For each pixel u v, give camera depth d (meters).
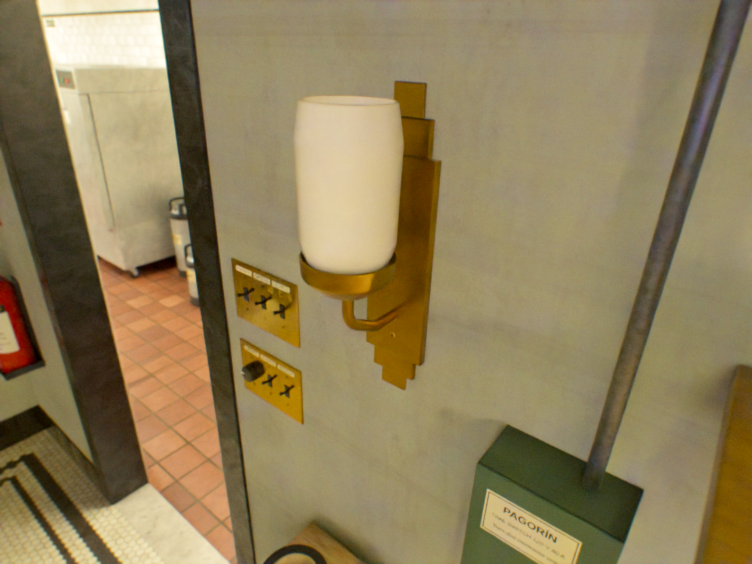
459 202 0.515
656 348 0.435
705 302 0.399
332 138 0.404
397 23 0.493
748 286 0.377
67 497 1.997
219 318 0.905
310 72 0.586
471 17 0.444
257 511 1.096
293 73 0.603
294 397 0.833
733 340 0.395
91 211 3.632
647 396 0.454
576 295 0.467
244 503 1.110
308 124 0.411
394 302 0.604
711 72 0.319
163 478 2.106
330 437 0.812
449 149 0.502
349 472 0.810
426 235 0.540
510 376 0.545
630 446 0.481
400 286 0.589
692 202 0.382
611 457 0.498
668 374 0.436
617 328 0.452
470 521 0.545
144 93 3.489
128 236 3.701
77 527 1.874
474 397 0.588
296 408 0.840
